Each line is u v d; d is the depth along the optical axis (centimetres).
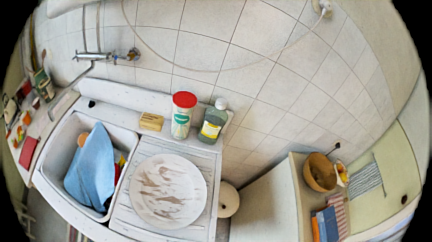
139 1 22.2
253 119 53.0
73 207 19.9
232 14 26.3
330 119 47.0
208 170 45.5
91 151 39.4
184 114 40.0
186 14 26.8
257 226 64.0
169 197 35.3
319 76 34.5
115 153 44.8
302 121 50.5
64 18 14.9
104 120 43.8
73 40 25.5
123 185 33.2
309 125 51.6
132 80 43.3
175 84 44.2
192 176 40.9
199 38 32.1
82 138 38.6
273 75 38.1
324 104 42.2
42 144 22.5
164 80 43.1
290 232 40.2
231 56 35.5
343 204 46.2
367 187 47.8
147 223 28.8
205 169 45.5
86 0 8.3
